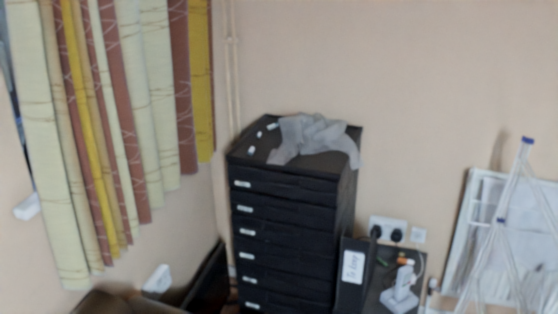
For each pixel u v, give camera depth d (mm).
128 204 1324
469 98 1544
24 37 882
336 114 1749
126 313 1255
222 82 1855
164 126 1498
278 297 1754
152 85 1429
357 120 1731
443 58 1515
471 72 1502
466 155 1640
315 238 1535
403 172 1761
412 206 1814
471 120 1576
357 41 1595
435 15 1460
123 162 1255
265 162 1475
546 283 1669
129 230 1326
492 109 1531
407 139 1695
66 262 1138
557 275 1635
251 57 1762
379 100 1665
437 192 1748
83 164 1105
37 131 976
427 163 1709
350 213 1742
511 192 1497
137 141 1314
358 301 1531
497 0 1365
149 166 1443
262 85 1800
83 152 1088
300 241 1563
